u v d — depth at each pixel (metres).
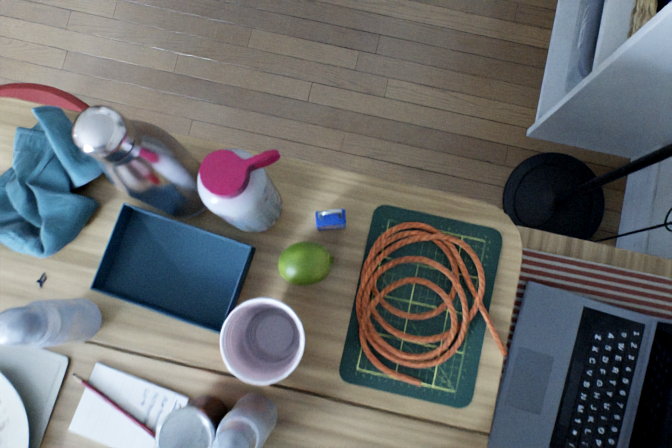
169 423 0.658
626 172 1.128
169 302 0.776
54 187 0.767
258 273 0.783
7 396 0.741
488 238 0.783
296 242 0.787
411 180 1.557
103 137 0.497
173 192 0.639
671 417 0.921
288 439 0.755
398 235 0.777
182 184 0.645
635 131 1.365
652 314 1.031
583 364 1.006
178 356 0.770
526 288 1.027
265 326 0.771
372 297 0.775
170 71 1.600
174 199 0.661
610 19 1.156
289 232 0.789
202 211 0.777
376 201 0.794
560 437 0.992
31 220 0.759
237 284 0.745
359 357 0.766
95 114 0.499
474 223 0.789
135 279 0.780
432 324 0.770
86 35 1.615
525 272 1.042
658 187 1.393
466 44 1.602
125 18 1.620
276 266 0.784
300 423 0.758
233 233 0.790
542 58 1.595
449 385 0.760
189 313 0.774
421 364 0.756
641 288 1.037
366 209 0.792
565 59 1.511
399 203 0.793
